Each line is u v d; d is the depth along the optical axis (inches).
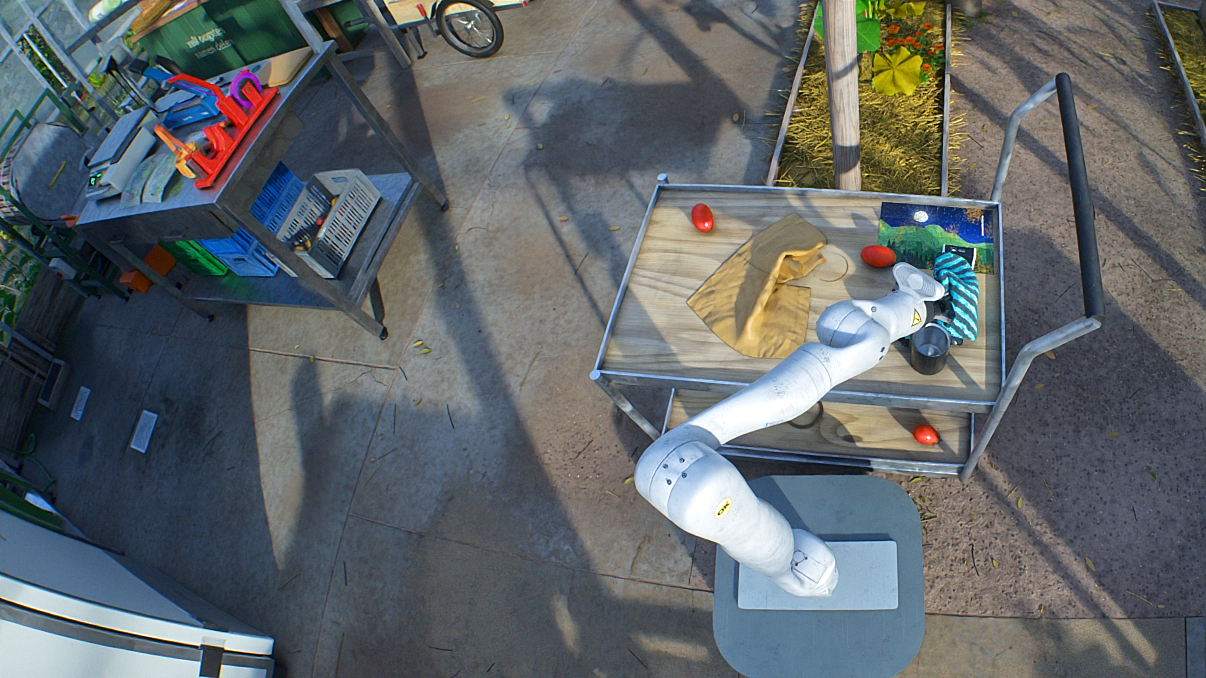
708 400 61.11
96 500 55.52
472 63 102.00
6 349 50.09
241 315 74.23
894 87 79.50
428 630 55.37
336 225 65.69
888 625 47.88
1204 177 87.89
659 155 87.72
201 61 88.53
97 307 75.30
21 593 16.25
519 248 79.56
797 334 45.91
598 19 106.70
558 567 59.96
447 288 76.48
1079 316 75.43
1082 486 65.40
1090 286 30.81
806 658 46.49
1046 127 91.43
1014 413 69.33
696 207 49.44
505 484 63.95
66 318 72.92
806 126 87.58
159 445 62.11
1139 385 71.15
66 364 65.53
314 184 68.43
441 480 63.69
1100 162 88.26
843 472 65.87
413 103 96.99
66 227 55.07
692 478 23.37
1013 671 56.47
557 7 110.06
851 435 59.71
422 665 53.45
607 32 104.22
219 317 74.03
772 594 48.48
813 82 93.14
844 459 58.49
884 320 34.63
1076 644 57.64
